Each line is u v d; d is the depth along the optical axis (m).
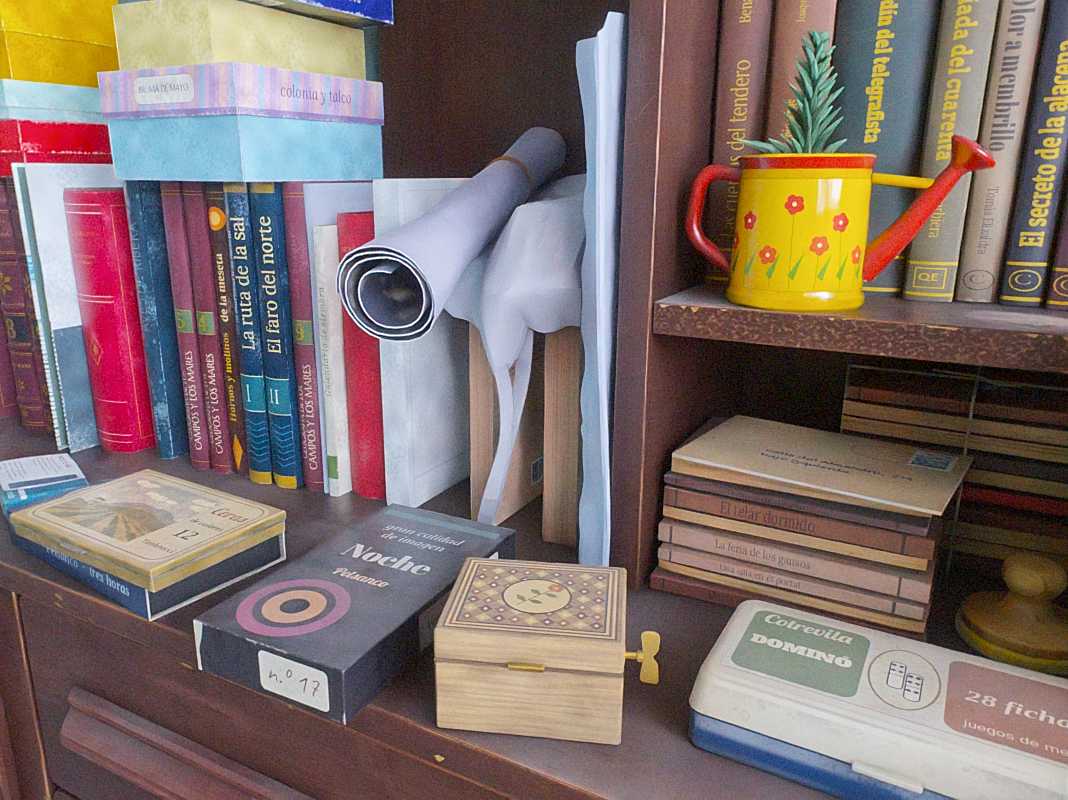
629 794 0.379
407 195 0.631
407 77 0.852
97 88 0.830
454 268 0.520
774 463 0.528
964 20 0.465
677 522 0.563
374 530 0.579
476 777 0.414
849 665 0.404
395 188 0.620
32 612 0.620
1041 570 0.478
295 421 0.729
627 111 0.485
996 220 0.488
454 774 0.439
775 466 0.523
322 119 0.682
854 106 0.508
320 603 0.481
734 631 0.434
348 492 0.732
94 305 0.796
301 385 0.712
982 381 0.609
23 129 0.773
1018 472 0.552
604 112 0.462
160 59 0.655
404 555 0.541
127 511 0.578
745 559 0.536
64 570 0.584
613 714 0.405
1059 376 0.632
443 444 0.724
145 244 0.758
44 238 0.781
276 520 0.573
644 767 0.396
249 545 0.557
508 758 0.402
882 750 0.361
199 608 0.539
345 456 0.724
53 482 0.702
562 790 0.388
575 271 0.532
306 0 0.661
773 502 0.522
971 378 0.600
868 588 0.499
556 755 0.404
